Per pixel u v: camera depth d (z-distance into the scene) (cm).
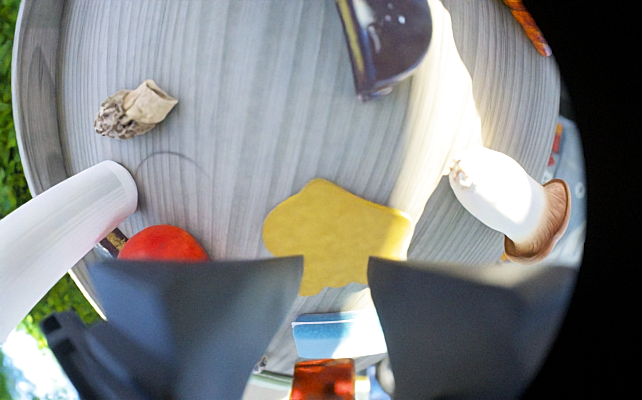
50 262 6.1
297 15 6.0
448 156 6.8
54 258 6.4
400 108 6.8
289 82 7.8
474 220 7.5
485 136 5.3
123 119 8.4
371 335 11.4
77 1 6.1
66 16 6.8
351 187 9.4
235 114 9.1
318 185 8.7
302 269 8.8
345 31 5.6
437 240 9.1
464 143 6.1
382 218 8.6
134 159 11.9
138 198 13.5
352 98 7.4
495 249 7.5
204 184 11.5
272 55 7.3
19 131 8.3
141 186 12.9
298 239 10.4
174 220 13.6
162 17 7.0
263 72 7.8
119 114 8.1
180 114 9.7
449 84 5.2
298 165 9.6
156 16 7.0
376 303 5.8
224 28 7.0
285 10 6.0
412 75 5.8
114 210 10.6
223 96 8.8
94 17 7.0
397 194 8.8
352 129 8.0
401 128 7.2
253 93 8.4
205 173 11.1
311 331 13.2
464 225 8.0
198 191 11.8
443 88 5.4
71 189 8.2
